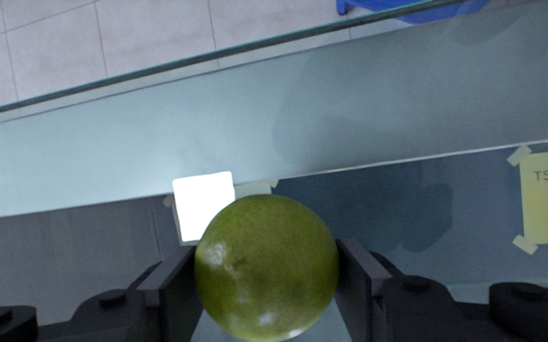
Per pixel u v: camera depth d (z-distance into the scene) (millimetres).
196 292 96
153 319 66
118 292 62
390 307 55
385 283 64
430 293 59
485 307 62
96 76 1214
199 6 1100
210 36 1101
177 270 80
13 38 1285
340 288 96
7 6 1280
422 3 102
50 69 1258
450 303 55
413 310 53
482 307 62
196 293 96
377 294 70
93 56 1209
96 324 53
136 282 83
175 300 76
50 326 62
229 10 1078
